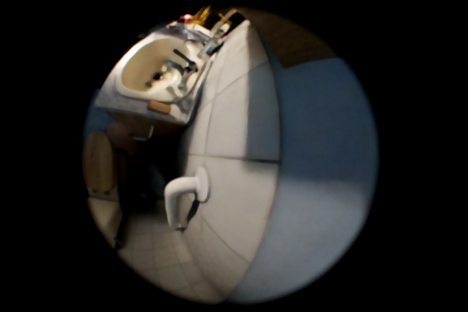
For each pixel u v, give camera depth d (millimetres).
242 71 117
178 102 287
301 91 55
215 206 131
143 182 702
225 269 88
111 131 381
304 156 56
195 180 156
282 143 70
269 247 59
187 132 352
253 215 78
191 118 290
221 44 327
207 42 197
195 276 152
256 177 83
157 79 279
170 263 179
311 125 52
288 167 66
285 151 70
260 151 84
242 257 72
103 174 190
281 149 67
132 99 155
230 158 116
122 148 512
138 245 171
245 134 101
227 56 187
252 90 97
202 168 163
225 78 162
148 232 319
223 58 211
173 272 131
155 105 205
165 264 158
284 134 71
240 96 114
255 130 90
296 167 60
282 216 61
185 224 311
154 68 239
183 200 319
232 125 121
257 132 88
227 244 98
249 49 107
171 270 138
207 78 293
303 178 55
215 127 158
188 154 286
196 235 200
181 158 390
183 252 293
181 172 364
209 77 272
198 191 154
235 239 89
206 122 196
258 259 61
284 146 71
